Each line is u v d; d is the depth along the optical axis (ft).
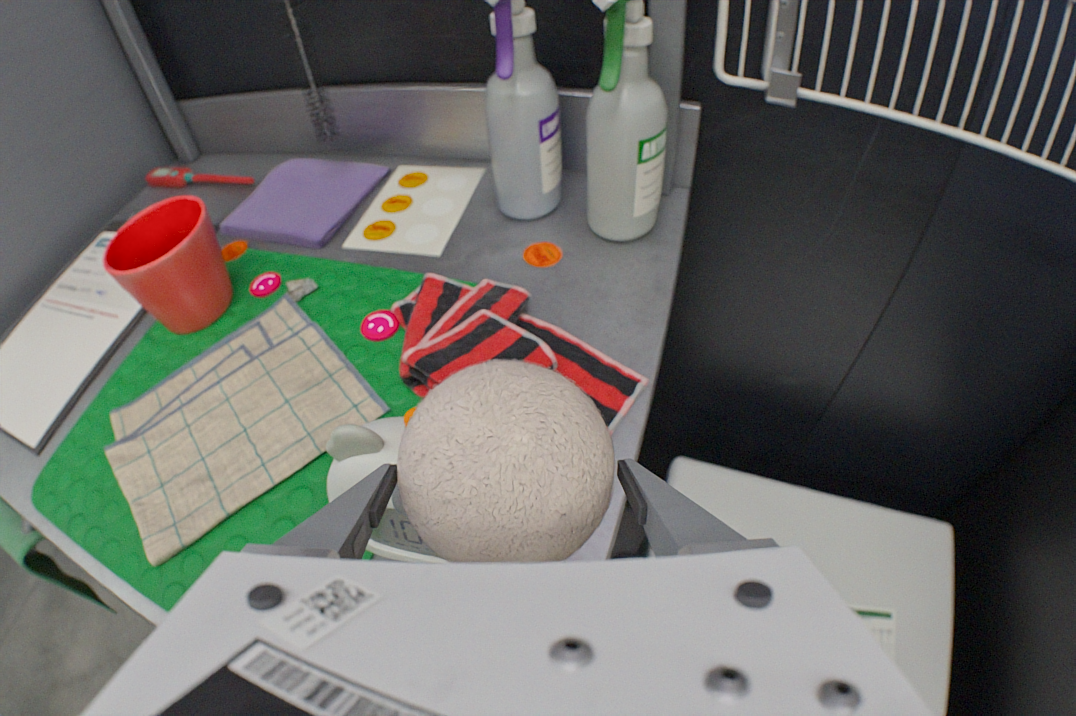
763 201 1.572
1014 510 1.534
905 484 2.192
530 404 0.482
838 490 2.488
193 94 2.255
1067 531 1.153
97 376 1.585
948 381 1.647
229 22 1.855
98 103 2.127
